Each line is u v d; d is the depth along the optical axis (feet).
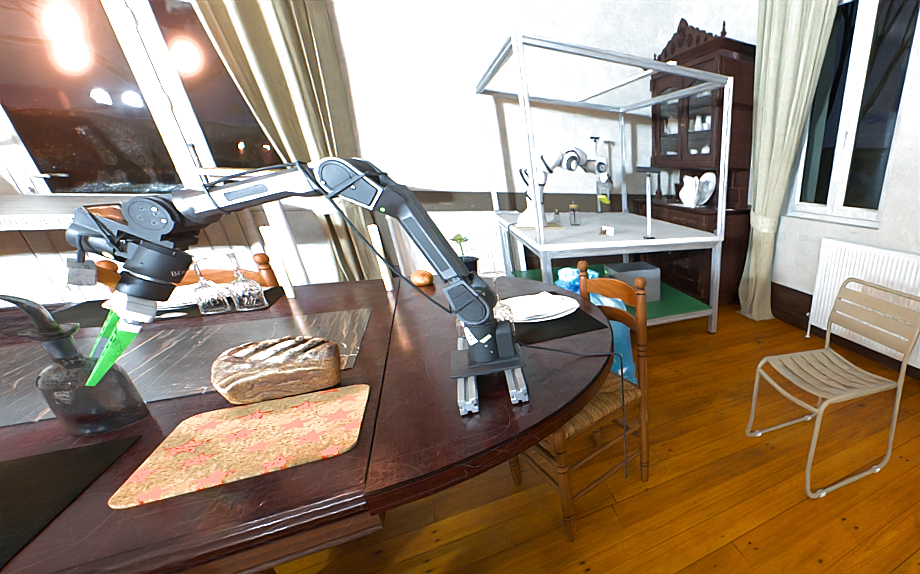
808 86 8.998
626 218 12.115
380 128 10.410
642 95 13.746
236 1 8.108
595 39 12.385
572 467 4.151
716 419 6.792
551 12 11.539
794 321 11.255
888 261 8.098
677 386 7.792
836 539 4.617
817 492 5.208
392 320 3.734
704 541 4.513
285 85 9.182
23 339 3.038
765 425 6.690
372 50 9.839
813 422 6.836
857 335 9.079
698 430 6.476
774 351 9.585
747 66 10.429
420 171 11.168
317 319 3.653
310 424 2.203
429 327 3.614
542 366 2.999
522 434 2.240
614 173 14.154
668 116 13.624
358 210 10.425
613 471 4.712
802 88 8.978
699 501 5.064
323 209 9.801
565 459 3.969
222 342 3.122
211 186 2.076
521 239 8.972
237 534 1.587
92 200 7.510
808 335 10.564
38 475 1.785
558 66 12.098
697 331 10.593
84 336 3.132
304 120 9.163
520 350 2.950
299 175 2.101
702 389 7.726
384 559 4.138
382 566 4.066
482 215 11.958
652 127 13.400
